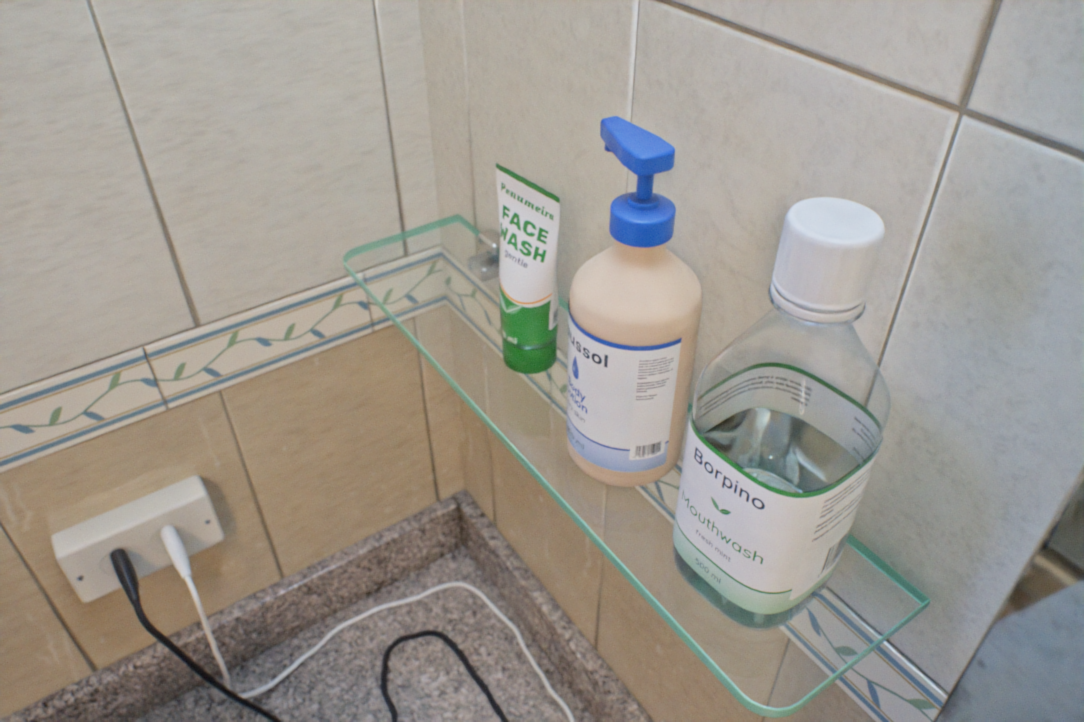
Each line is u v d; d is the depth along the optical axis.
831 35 0.367
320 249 0.750
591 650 0.876
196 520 0.792
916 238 0.371
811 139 0.398
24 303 0.626
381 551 0.993
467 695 0.926
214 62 0.614
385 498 0.978
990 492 0.386
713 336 0.516
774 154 0.421
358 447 0.908
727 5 0.410
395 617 1.004
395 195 0.766
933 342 0.382
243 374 0.771
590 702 0.894
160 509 0.766
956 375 0.378
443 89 0.700
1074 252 0.314
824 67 0.377
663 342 0.426
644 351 0.426
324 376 0.829
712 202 0.472
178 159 0.635
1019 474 0.369
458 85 0.675
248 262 0.715
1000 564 0.396
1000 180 0.328
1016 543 0.384
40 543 0.742
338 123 0.696
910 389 0.403
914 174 0.359
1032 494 0.367
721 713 0.693
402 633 0.987
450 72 0.678
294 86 0.658
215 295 0.713
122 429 0.729
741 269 0.473
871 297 0.403
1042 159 0.311
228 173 0.664
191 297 0.702
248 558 0.900
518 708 0.914
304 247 0.739
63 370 0.670
